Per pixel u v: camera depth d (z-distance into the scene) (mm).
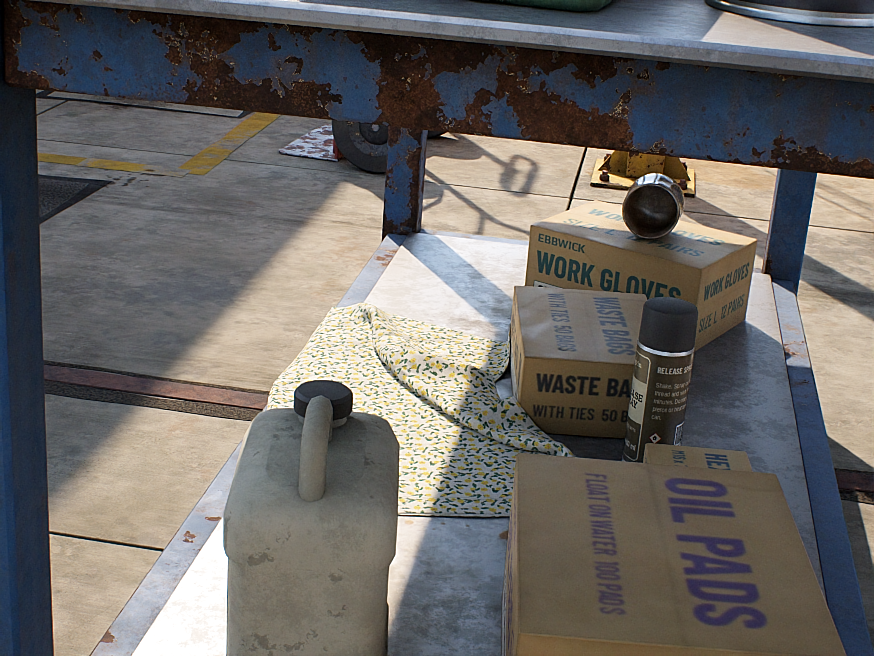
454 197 3597
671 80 759
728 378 1921
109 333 2570
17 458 911
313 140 4033
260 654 1064
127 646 1245
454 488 1556
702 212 3633
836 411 2471
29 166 875
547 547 1131
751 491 1249
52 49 811
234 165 3740
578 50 714
